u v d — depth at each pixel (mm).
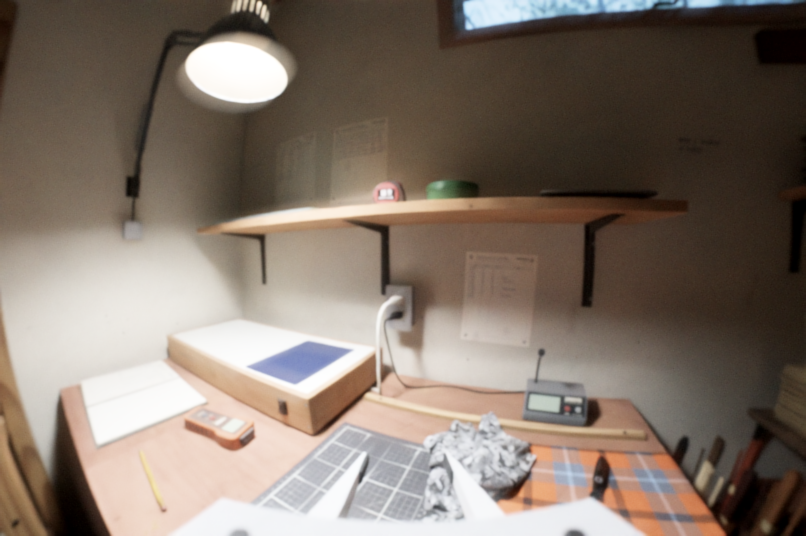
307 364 569
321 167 799
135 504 221
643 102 436
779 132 310
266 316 950
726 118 358
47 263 409
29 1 283
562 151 530
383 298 740
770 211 336
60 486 376
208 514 51
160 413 412
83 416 348
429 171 663
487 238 618
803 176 296
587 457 340
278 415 467
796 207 308
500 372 623
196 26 663
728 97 349
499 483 292
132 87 538
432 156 657
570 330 551
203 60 337
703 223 407
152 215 662
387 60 684
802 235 307
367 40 706
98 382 459
